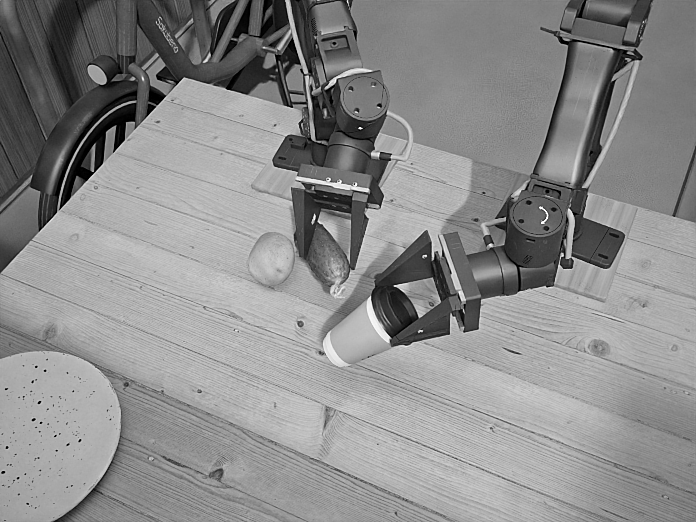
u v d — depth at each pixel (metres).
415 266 1.026
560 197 0.997
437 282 1.017
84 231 1.351
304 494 1.043
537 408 1.107
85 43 2.594
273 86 2.825
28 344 1.211
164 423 1.117
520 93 2.745
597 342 1.170
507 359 1.158
